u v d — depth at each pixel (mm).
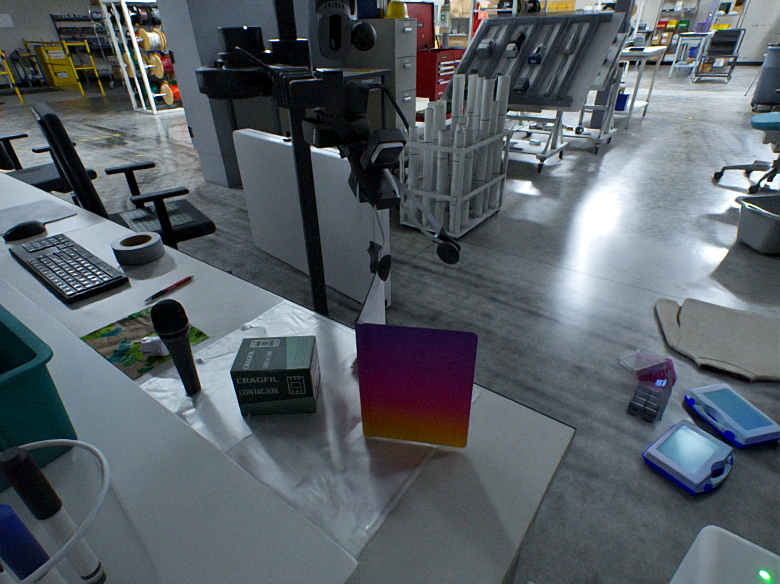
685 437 1512
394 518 560
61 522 281
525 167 4529
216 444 665
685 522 1312
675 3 12761
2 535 222
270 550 341
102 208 1861
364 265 2212
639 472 1456
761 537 1274
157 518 366
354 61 4661
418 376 589
